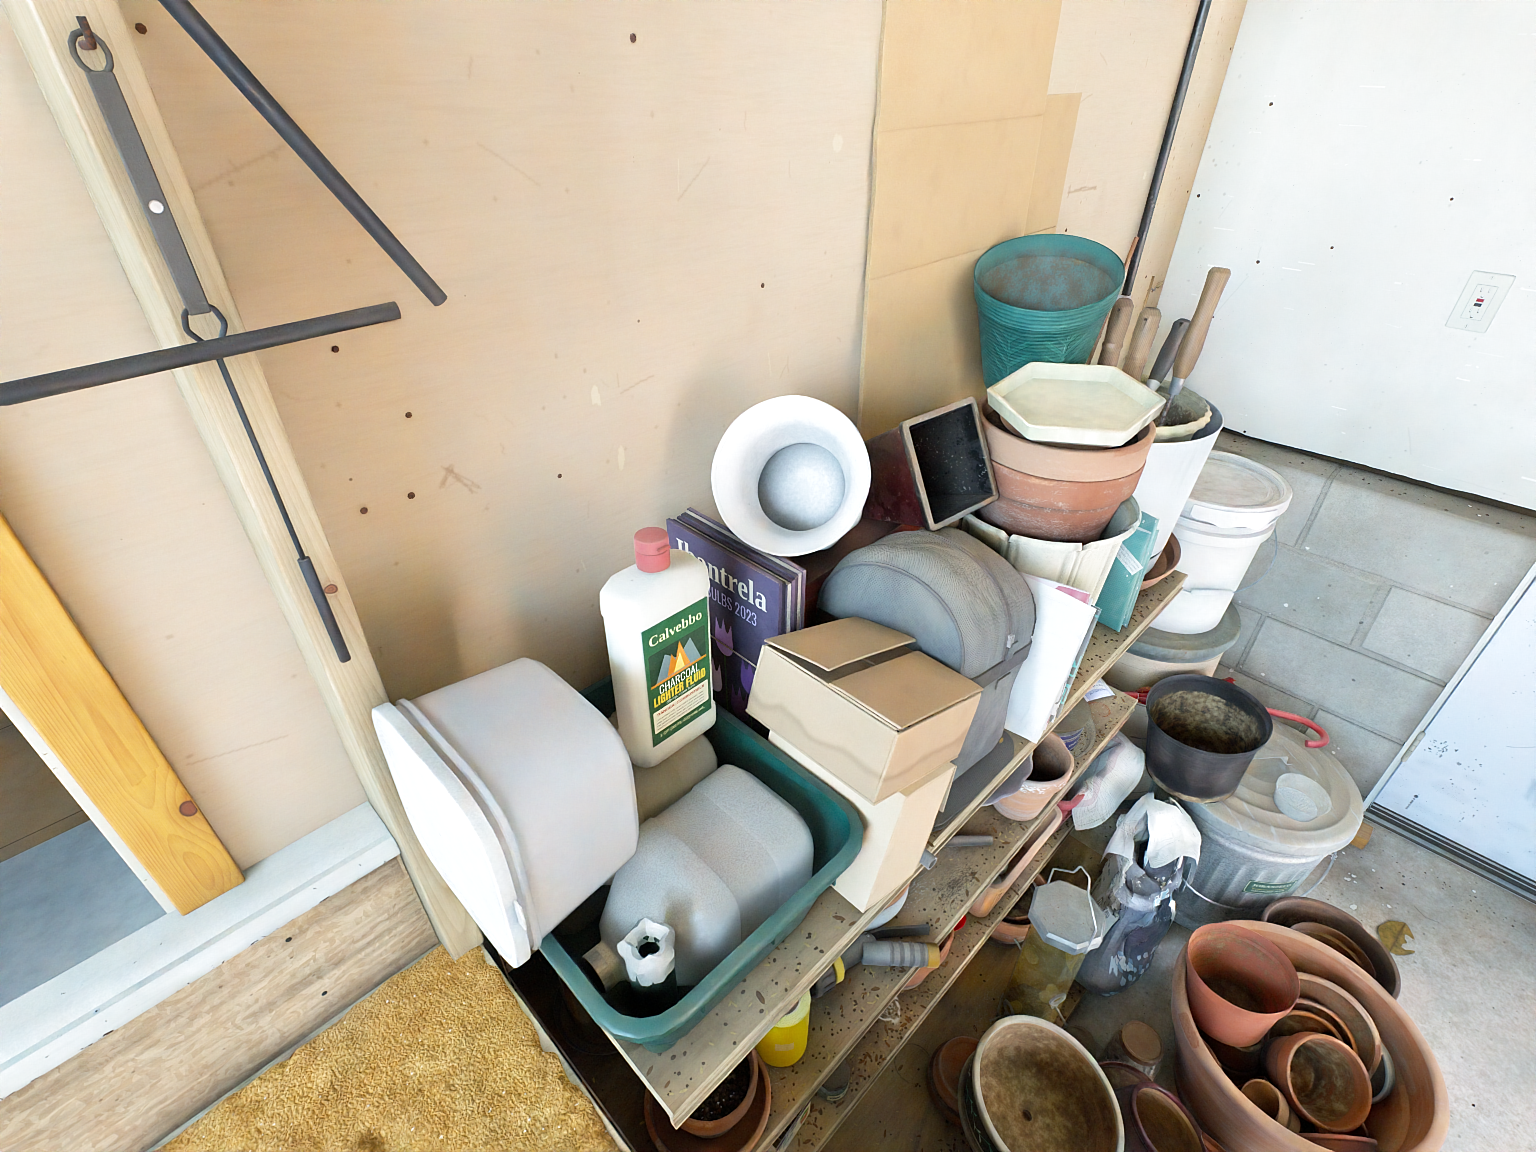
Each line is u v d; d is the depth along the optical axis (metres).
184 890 0.729
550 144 0.701
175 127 0.517
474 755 0.613
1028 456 1.022
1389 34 1.497
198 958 0.712
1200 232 1.859
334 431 0.670
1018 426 1.006
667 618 0.765
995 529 1.087
